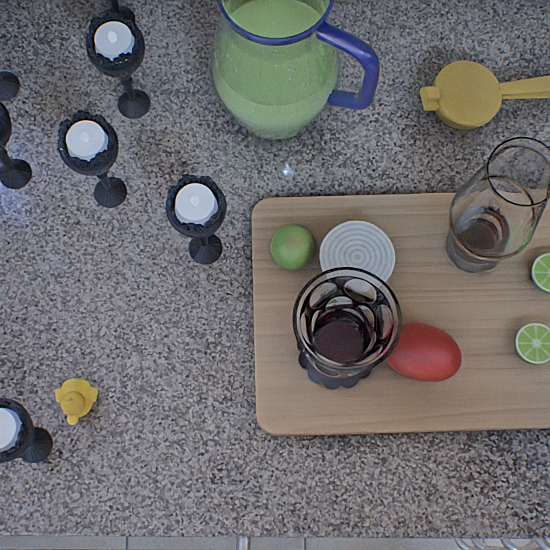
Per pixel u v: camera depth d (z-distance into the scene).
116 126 1.011
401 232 0.962
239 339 0.952
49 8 1.047
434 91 0.963
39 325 0.955
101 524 0.906
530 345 0.910
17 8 1.047
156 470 0.919
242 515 0.908
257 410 0.916
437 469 0.919
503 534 0.904
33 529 0.905
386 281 0.949
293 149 1.004
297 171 0.998
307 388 0.921
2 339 0.952
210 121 1.012
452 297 0.945
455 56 1.032
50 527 0.905
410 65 1.029
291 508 0.910
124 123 1.012
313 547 1.770
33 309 0.960
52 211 0.986
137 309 0.960
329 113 1.015
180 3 1.048
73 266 0.971
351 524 0.906
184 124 1.011
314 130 1.010
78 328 0.955
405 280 0.949
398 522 0.907
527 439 0.927
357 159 1.001
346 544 1.771
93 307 0.960
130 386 0.940
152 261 0.973
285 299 0.944
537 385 0.922
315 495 0.913
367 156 1.002
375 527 0.905
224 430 0.929
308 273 0.951
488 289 0.947
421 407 0.917
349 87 1.023
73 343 0.951
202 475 0.918
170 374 0.943
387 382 0.923
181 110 1.016
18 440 0.786
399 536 0.904
